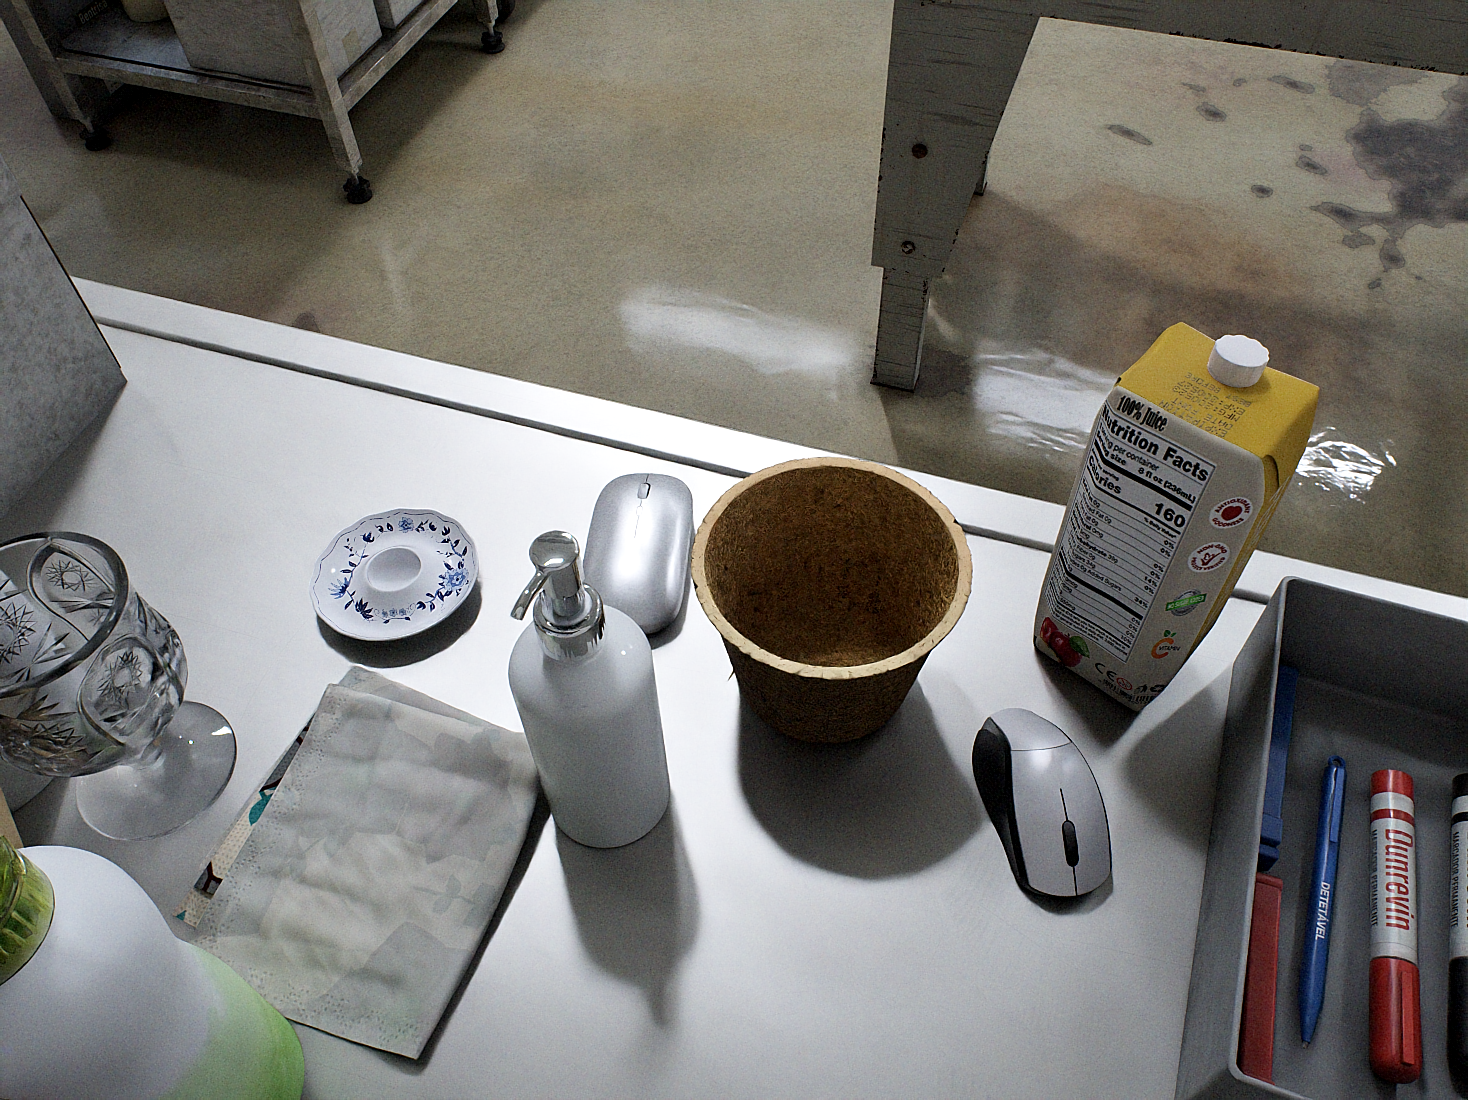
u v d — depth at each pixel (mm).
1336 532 1673
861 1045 492
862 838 551
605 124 2380
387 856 546
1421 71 2438
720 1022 499
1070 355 1917
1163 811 556
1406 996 475
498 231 2162
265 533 677
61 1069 341
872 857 545
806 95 2432
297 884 538
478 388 743
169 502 693
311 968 515
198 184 2278
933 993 505
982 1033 494
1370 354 1903
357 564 652
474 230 2165
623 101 2433
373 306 2035
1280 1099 410
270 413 739
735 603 592
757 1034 496
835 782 569
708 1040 495
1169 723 586
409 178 2275
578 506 684
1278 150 2270
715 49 2557
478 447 716
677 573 630
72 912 341
